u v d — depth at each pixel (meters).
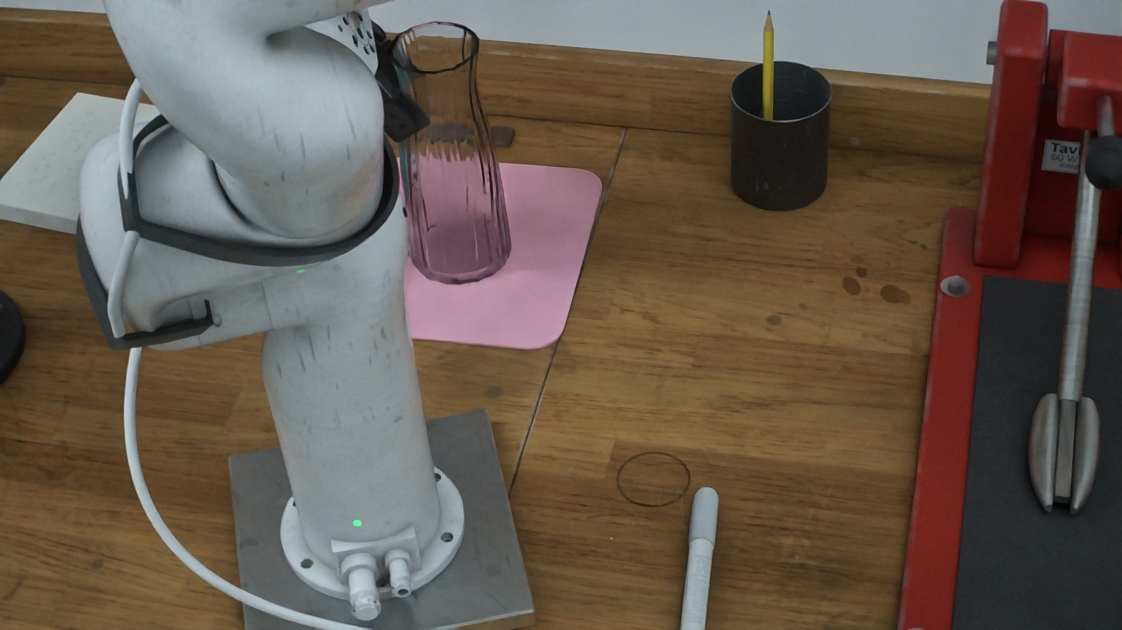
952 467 1.241
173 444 1.320
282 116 0.774
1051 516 1.199
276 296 1.002
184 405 1.348
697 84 1.512
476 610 1.174
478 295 1.414
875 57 1.480
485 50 1.538
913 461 1.268
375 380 1.072
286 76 0.782
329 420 1.082
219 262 0.899
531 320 1.390
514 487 1.272
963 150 1.498
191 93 0.745
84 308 1.433
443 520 1.218
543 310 1.397
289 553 1.204
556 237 1.459
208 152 0.784
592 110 1.556
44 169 1.536
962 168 1.499
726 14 1.483
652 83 1.522
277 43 0.793
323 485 1.128
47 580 1.232
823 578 1.198
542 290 1.414
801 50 1.492
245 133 0.766
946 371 1.308
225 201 0.886
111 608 1.211
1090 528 1.189
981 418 1.267
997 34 1.307
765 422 1.304
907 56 1.472
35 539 1.259
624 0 1.496
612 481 1.271
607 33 1.523
